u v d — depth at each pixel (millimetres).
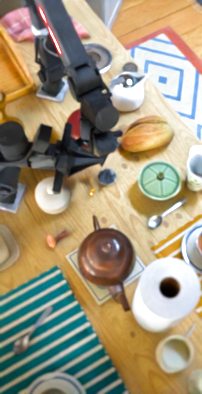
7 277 1105
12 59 1411
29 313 1063
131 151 1269
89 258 1010
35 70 1418
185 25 2572
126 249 1035
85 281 1100
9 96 1328
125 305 951
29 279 1105
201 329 1066
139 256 1147
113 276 1011
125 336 1051
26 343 1025
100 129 1017
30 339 1034
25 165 965
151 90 1400
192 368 1022
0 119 1325
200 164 1224
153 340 1049
